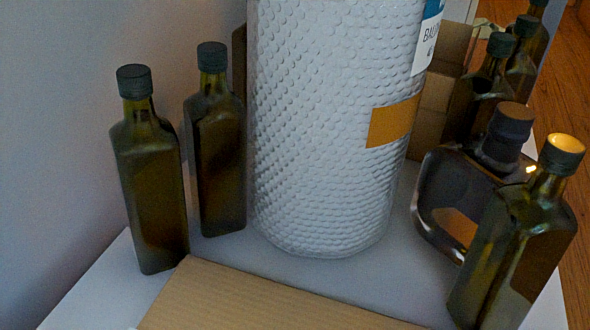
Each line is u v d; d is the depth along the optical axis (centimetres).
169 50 65.8
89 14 48.4
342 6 39.6
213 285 47.4
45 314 52.5
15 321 47.9
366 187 53.1
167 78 67.1
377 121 45.7
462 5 120.6
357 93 44.7
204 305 45.4
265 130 49.5
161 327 43.0
